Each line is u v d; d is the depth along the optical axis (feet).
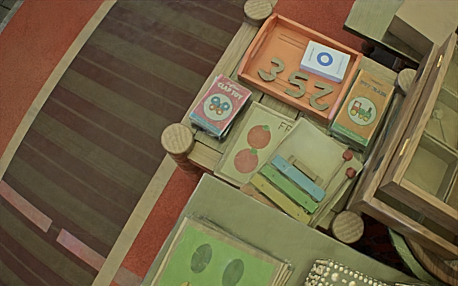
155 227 3.903
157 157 4.095
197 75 4.327
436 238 1.899
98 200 3.992
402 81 2.616
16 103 4.347
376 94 2.591
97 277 3.772
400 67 3.657
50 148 4.168
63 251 3.853
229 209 2.136
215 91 2.636
